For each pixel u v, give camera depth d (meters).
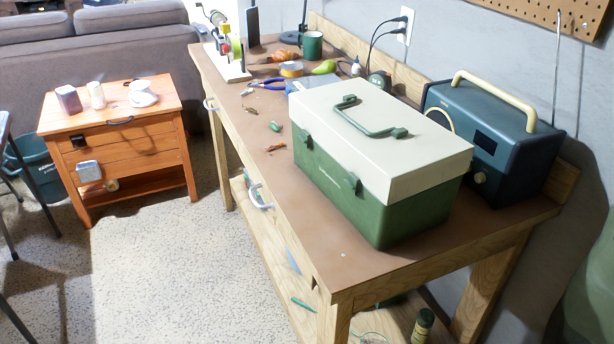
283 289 1.489
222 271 1.828
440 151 0.697
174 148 1.986
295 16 2.093
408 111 0.818
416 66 1.273
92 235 1.999
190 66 2.355
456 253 0.784
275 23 2.406
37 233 2.003
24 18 2.050
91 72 2.145
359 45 1.496
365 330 1.355
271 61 1.540
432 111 0.966
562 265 0.938
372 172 0.675
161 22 2.283
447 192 0.752
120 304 1.674
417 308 1.427
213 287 1.754
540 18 0.818
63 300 1.682
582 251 0.880
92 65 2.128
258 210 1.846
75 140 1.752
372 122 0.778
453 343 1.317
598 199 0.818
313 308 1.424
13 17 2.050
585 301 0.740
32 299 1.682
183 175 2.228
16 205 2.174
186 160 2.048
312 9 1.882
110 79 2.206
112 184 2.068
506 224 0.815
